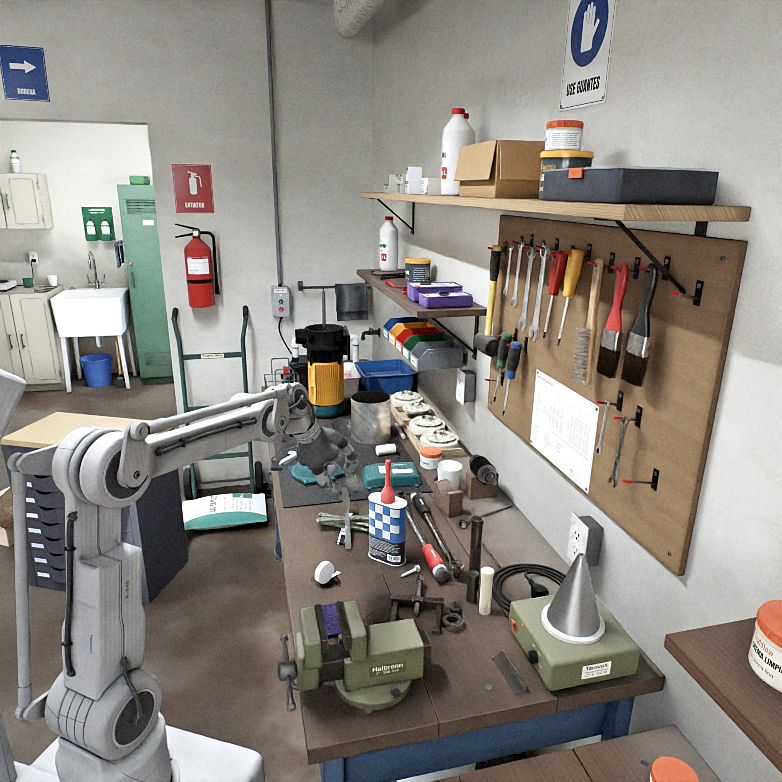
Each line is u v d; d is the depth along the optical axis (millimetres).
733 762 1026
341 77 3251
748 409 949
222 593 2816
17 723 2115
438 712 1094
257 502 3457
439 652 1237
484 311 1918
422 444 2165
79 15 2885
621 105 1209
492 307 1773
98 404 5207
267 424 1098
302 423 1217
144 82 3036
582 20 1317
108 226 5597
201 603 2746
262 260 3444
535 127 1559
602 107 1272
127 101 3043
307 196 3397
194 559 3069
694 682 1109
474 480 1830
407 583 1452
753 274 923
